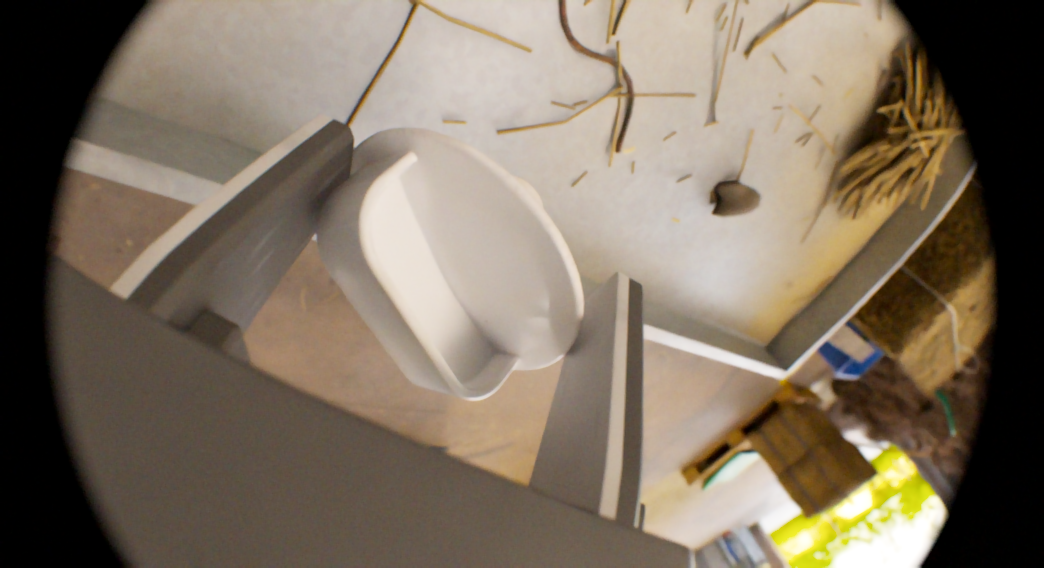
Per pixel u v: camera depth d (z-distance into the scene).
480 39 0.199
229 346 0.061
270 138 0.195
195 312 0.059
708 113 0.273
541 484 0.087
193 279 0.056
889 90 0.315
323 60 0.181
